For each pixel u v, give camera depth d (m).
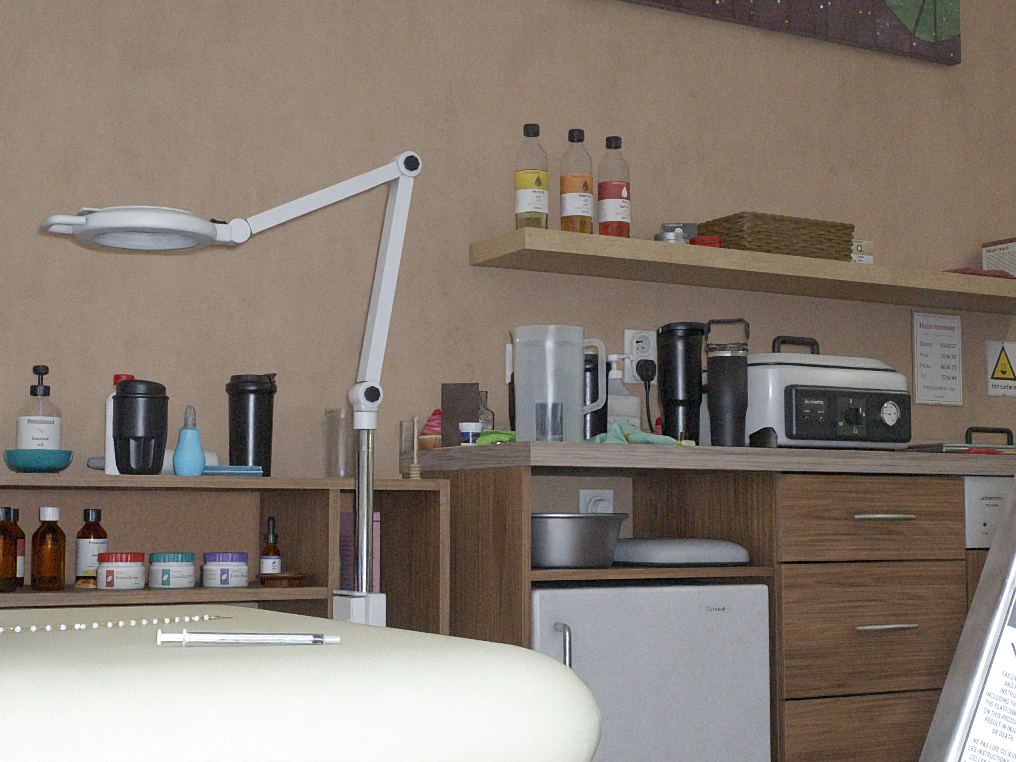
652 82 3.292
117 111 2.719
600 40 3.234
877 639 2.843
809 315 3.455
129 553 2.385
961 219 3.709
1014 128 3.822
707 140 3.352
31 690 0.721
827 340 3.475
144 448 2.395
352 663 0.813
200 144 2.789
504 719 0.811
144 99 2.744
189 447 2.449
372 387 2.199
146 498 2.674
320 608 2.509
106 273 2.687
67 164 2.668
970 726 0.710
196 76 2.795
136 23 2.747
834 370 2.956
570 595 2.535
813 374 2.926
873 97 3.600
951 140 3.713
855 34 3.542
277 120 2.865
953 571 2.948
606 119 3.227
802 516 2.779
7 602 2.241
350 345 2.903
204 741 0.732
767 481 2.792
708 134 3.355
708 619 2.667
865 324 3.534
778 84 3.462
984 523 2.995
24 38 2.649
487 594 2.607
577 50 3.204
